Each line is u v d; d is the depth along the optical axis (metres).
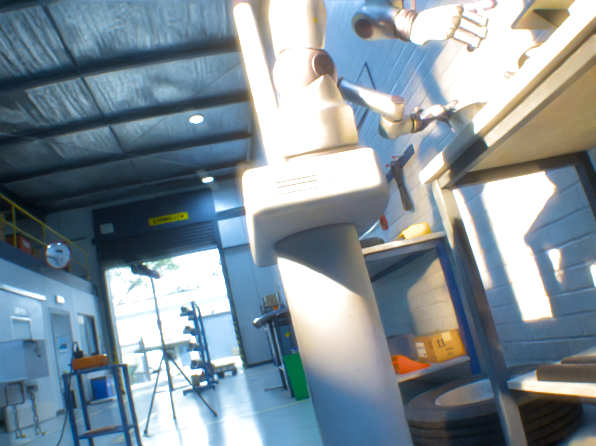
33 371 2.439
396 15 0.823
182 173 11.863
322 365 0.772
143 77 7.281
